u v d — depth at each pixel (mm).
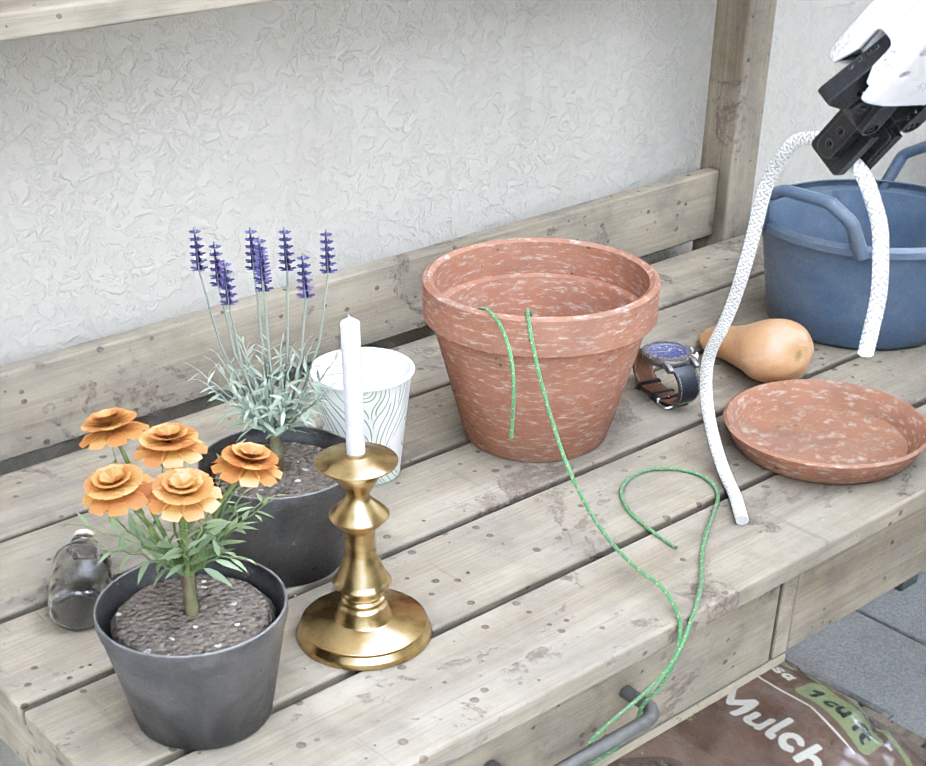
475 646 954
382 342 1488
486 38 1396
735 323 1430
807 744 1589
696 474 1155
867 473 1128
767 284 1416
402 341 1506
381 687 915
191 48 1197
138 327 1227
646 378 1297
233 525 803
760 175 1776
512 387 1059
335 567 1029
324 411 1110
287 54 1259
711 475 1157
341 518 900
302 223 1353
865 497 1126
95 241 1220
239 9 1209
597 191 1597
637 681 1049
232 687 828
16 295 1194
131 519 815
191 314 1251
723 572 1032
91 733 875
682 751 1574
